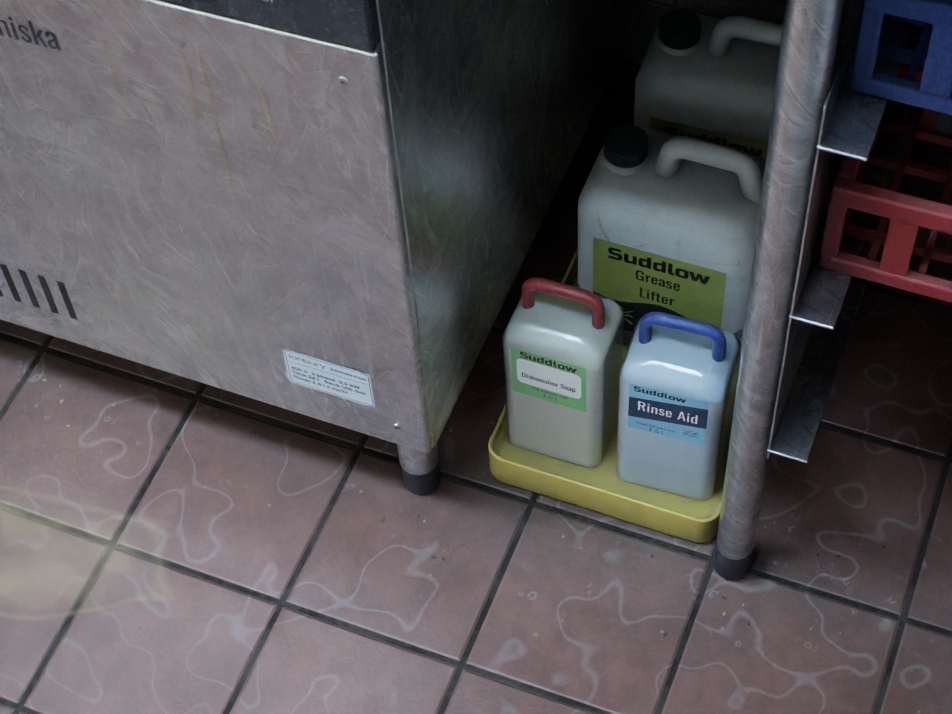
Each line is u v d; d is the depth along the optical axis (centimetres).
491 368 193.1
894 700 167.8
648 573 177.3
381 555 180.1
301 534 182.0
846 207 134.4
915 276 138.0
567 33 172.1
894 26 128.6
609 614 174.8
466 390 191.6
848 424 186.5
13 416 192.5
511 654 172.8
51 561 181.5
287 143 136.1
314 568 179.5
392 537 181.2
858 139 122.2
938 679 168.8
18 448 190.0
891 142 148.5
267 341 161.8
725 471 179.7
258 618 176.5
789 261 133.9
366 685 171.6
